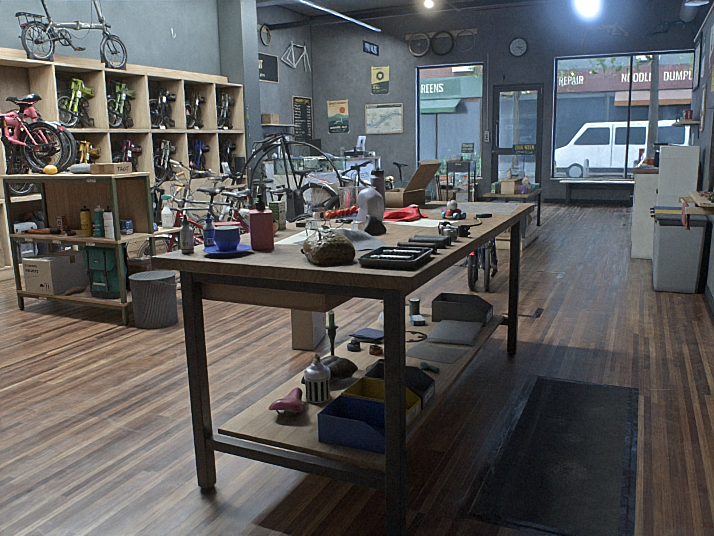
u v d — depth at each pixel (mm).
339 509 2030
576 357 3402
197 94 8267
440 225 2201
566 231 8093
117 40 6860
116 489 2167
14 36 6078
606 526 1889
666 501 2014
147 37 7747
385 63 12754
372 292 1721
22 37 5782
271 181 8461
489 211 3020
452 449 2415
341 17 11063
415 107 12660
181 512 2025
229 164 9184
